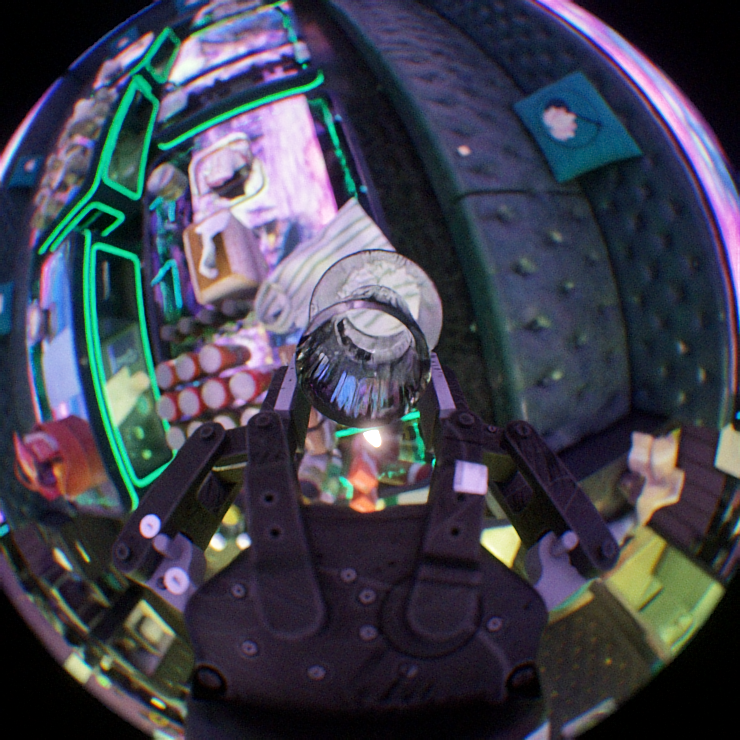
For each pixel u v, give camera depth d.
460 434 0.081
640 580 1.457
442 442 0.081
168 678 0.844
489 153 0.743
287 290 0.613
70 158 0.468
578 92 0.396
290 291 0.605
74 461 0.618
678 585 0.807
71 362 0.650
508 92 0.696
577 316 0.794
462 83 0.703
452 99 0.725
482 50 0.689
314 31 0.992
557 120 0.553
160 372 0.562
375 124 1.125
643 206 0.509
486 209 0.769
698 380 0.457
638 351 0.776
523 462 0.072
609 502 0.659
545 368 0.816
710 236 0.257
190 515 0.064
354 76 1.077
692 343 0.471
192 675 1.154
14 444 0.796
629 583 1.446
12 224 0.625
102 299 0.804
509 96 0.698
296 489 0.069
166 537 0.050
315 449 0.554
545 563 0.051
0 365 0.744
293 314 0.599
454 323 1.224
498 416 1.124
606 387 0.819
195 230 0.514
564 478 0.064
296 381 0.103
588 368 0.808
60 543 0.745
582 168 0.616
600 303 0.798
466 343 1.232
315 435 0.551
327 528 0.059
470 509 0.056
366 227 0.596
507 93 0.697
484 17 0.430
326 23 0.972
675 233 0.413
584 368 0.808
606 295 0.785
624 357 0.805
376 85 1.087
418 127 0.807
